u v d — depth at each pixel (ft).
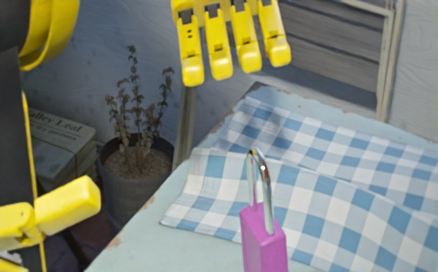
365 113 7.044
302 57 6.709
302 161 2.853
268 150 2.897
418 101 6.829
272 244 2.345
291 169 2.685
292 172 2.678
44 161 7.685
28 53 3.449
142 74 7.804
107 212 7.640
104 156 7.640
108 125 8.119
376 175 2.805
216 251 2.559
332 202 2.608
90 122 8.195
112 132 8.124
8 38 3.115
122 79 7.907
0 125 3.182
